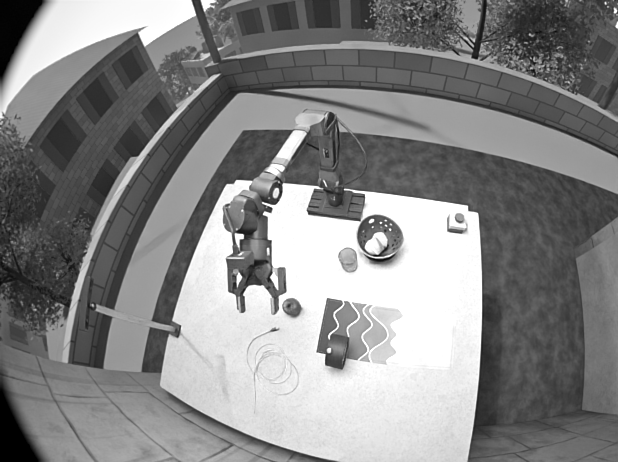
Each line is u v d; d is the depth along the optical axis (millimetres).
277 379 680
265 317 780
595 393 1133
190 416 611
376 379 701
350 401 662
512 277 1791
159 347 1364
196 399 597
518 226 2024
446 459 559
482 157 2425
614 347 1123
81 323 263
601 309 1386
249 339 737
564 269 1824
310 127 545
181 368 645
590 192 2310
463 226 917
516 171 2360
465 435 600
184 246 1831
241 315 776
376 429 618
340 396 668
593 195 2291
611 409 896
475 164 2366
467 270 888
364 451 577
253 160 2334
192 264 856
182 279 1679
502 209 2106
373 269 882
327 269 877
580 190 2308
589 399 1167
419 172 2274
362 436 604
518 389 1368
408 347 752
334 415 636
